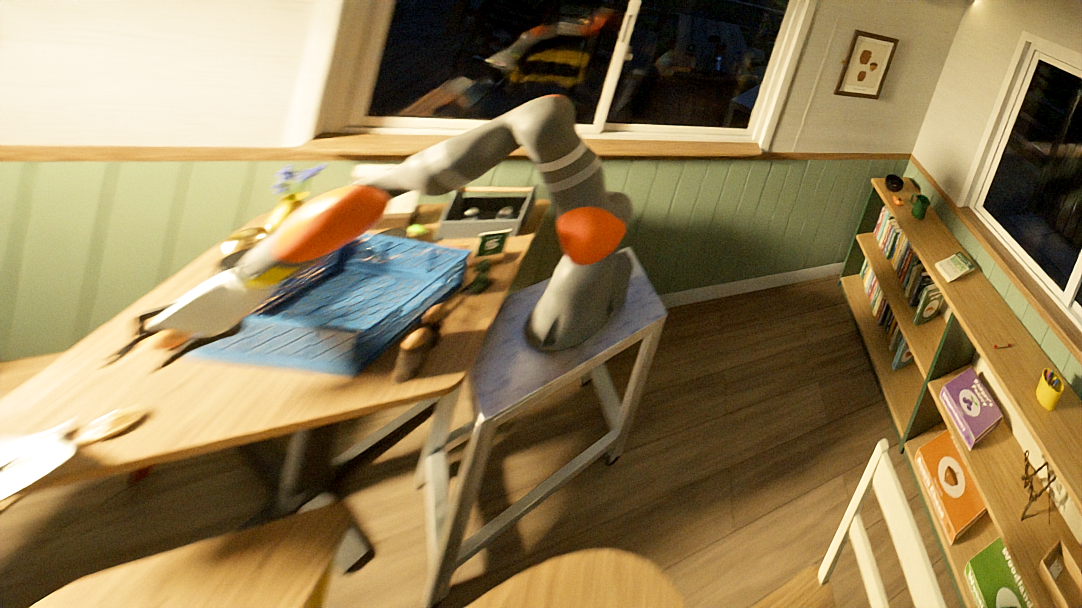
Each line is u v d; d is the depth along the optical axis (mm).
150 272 1097
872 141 2393
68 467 674
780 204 2150
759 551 1294
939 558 1422
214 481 1083
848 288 2359
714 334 1904
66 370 768
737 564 1253
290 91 1150
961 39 2478
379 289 1062
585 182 1136
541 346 1131
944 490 1527
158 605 718
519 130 1010
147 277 1097
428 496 1110
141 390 775
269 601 754
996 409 1591
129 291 1086
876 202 2419
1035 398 1358
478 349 1018
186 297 748
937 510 1493
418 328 1011
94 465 684
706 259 1997
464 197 1333
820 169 2234
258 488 1095
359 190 869
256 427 779
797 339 2019
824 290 2363
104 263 1054
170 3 1010
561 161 1075
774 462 1523
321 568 803
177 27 1024
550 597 710
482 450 983
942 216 2222
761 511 1384
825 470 1552
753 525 1345
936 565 1402
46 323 1030
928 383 1663
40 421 707
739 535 1313
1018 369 1446
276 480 1092
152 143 1048
